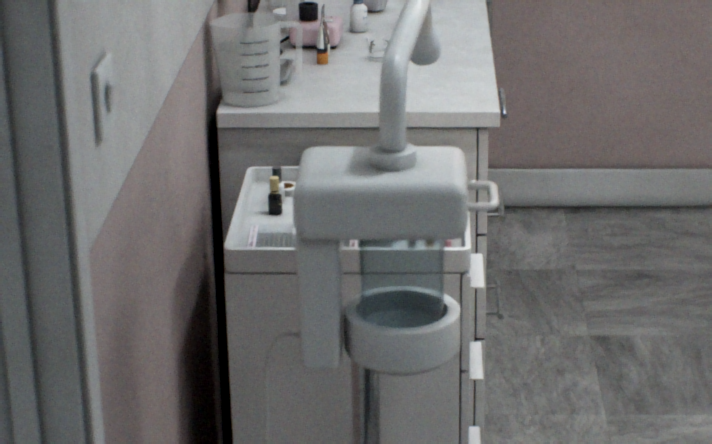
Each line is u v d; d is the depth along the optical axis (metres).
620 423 3.721
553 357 4.038
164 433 2.486
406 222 2.077
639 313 4.266
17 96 1.747
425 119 2.921
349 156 2.166
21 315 1.831
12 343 1.845
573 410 3.783
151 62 2.375
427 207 2.068
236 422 2.663
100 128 1.976
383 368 2.166
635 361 4.009
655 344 4.095
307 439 2.669
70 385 1.873
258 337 2.605
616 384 3.899
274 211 2.759
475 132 2.937
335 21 3.310
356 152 2.180
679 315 4.250
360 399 2.248
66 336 1.850
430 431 2.655
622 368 3.976
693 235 4.755
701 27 4.771
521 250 4.672
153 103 2.392
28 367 1.855
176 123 2.605
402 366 2.160
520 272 4.527
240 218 2.720
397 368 2.162
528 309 4.301
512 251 4.667
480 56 3.237
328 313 2.167
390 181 2.077
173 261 2.575
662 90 4.846
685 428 3.693
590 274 4.506
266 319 2.593
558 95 4.865
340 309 2.186
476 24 3.464
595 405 3.803
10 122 1.757
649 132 4.896
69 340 1.851
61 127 1.771
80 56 1.891
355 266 2.553
